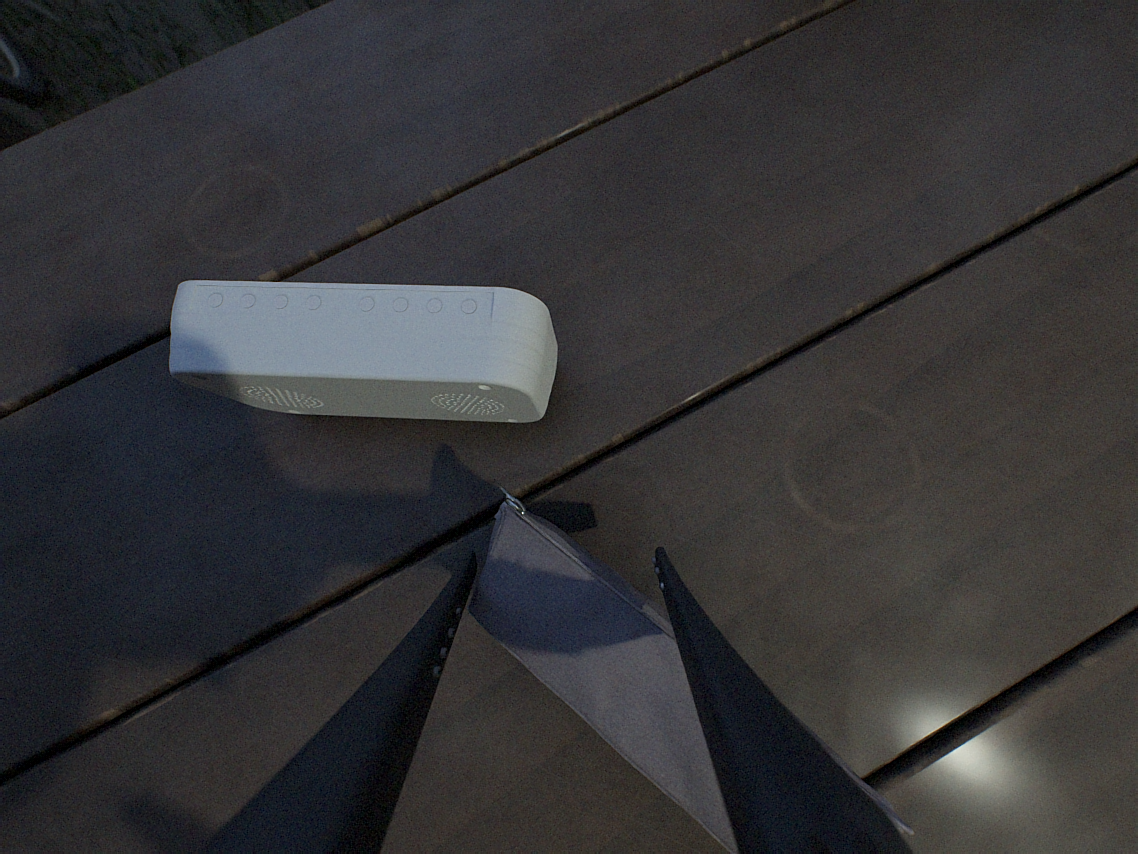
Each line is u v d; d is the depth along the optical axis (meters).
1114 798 0.173
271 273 0.242
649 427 0.219
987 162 0.236
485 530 0.206
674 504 0.205
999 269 0.223
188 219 0.251
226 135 0.262
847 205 0.234
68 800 0.190
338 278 0.238
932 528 0.198
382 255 0.240
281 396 0.184
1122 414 0.205
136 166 0.260
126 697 0.198
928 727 0.181
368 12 0.278
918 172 0.236
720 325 0.223
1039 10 0.255
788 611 0.193
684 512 0.204
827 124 0.245
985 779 0.177
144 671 0.200
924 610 0.191
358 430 0.219
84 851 0.185
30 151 0.266
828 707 0.185
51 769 0.193
